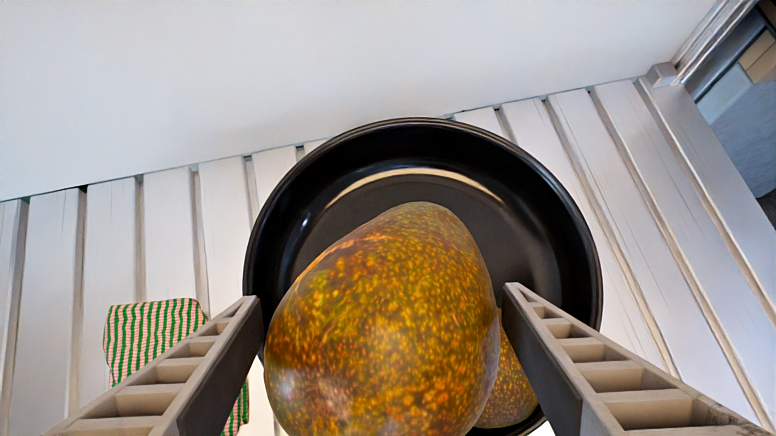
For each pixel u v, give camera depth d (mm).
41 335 366
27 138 354
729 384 353
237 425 335
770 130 912
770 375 356
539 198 380
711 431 74
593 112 458
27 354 360
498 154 382
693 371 357
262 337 138
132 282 385
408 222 146
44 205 414
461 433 126
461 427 124
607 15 383
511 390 273
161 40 304
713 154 438
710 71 796
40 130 350
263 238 346
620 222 409
